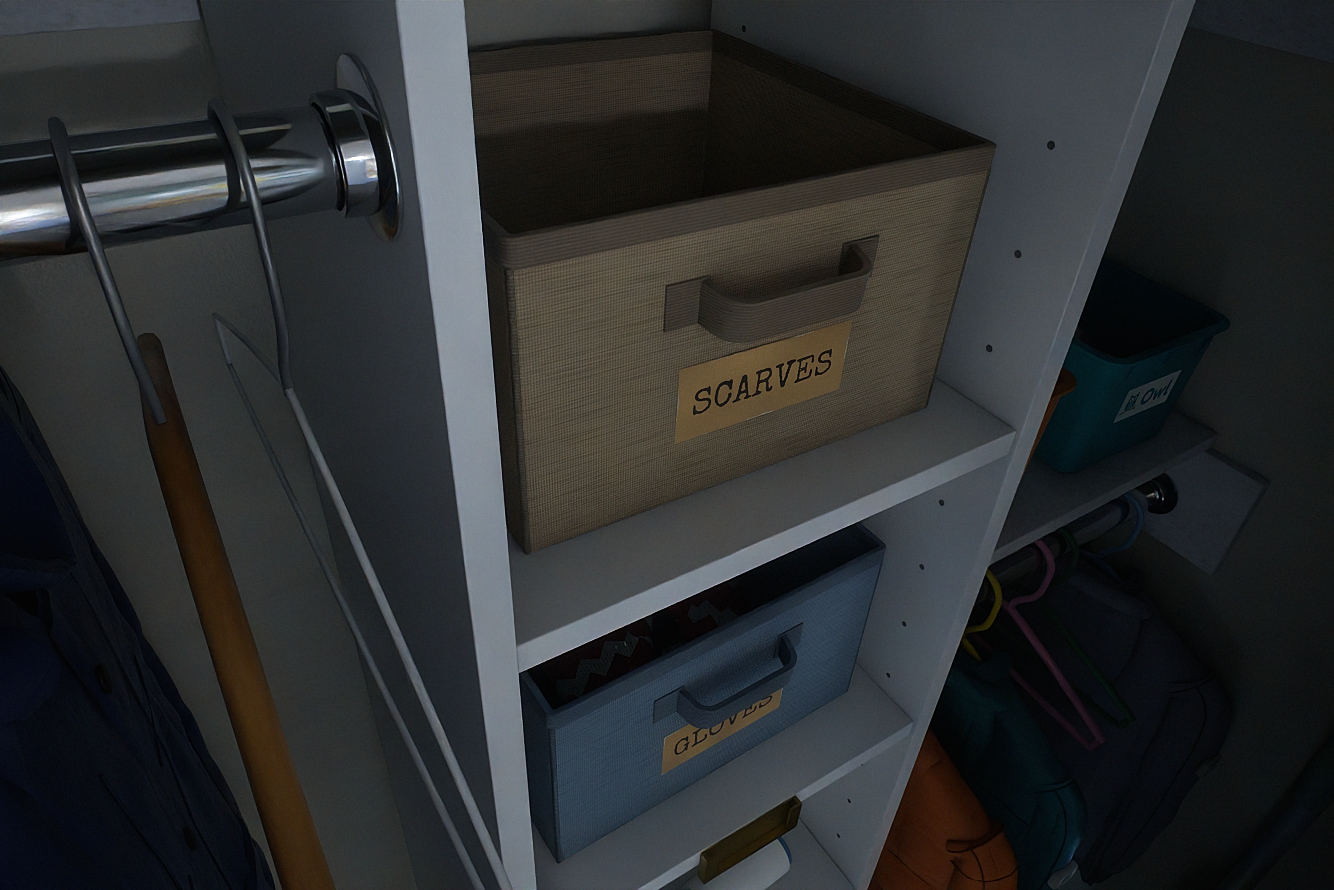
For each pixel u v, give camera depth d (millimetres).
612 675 685
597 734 562
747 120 639
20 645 256
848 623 685
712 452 480
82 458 627
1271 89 863
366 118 270
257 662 264
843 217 436
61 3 475
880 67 565
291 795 243
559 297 372
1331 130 831
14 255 240
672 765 642
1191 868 1218
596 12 658
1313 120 841
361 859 1058
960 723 955
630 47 616
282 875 234
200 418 659
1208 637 1095
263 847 951
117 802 307
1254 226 913
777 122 612
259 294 634
